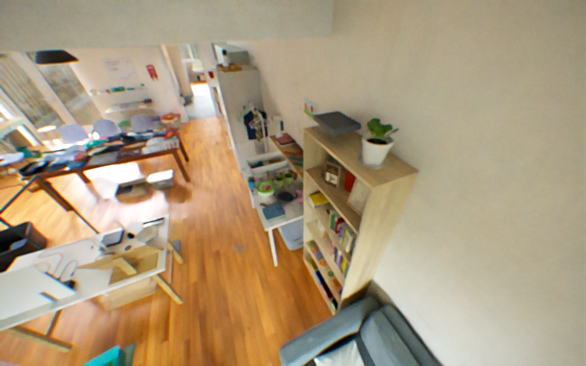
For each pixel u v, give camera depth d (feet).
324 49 4.738
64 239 9.416
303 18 3.964
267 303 7.098
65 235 9.598
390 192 3.252
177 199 11.476
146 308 7.037
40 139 16.810
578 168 1.791
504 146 2.217
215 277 7.866
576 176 1.814
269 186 7.624
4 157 12.650
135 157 10.564
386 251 4.653
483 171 2.462
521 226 2.269
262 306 7.025
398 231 4.111
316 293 7.334
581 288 1.973
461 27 2.280
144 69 17.245
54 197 10.192
